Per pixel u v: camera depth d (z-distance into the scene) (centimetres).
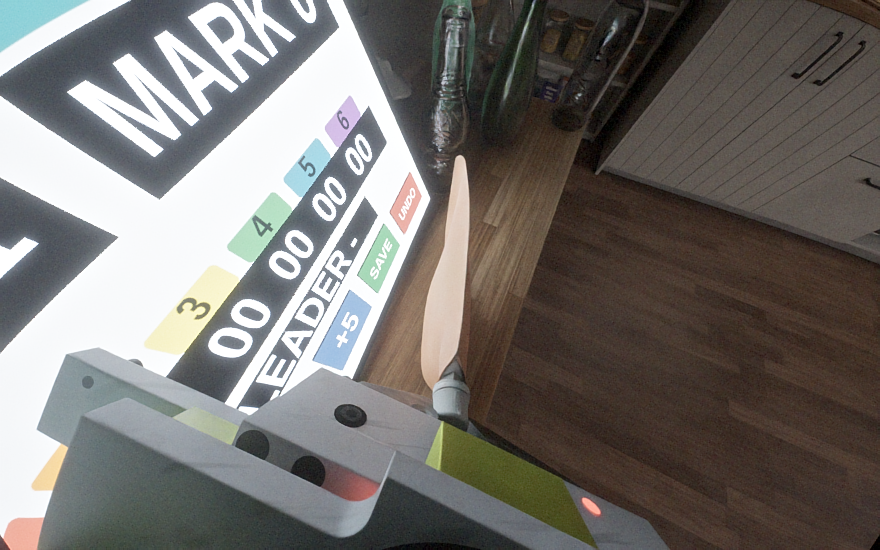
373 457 5.6
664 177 158.9
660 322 130.4
